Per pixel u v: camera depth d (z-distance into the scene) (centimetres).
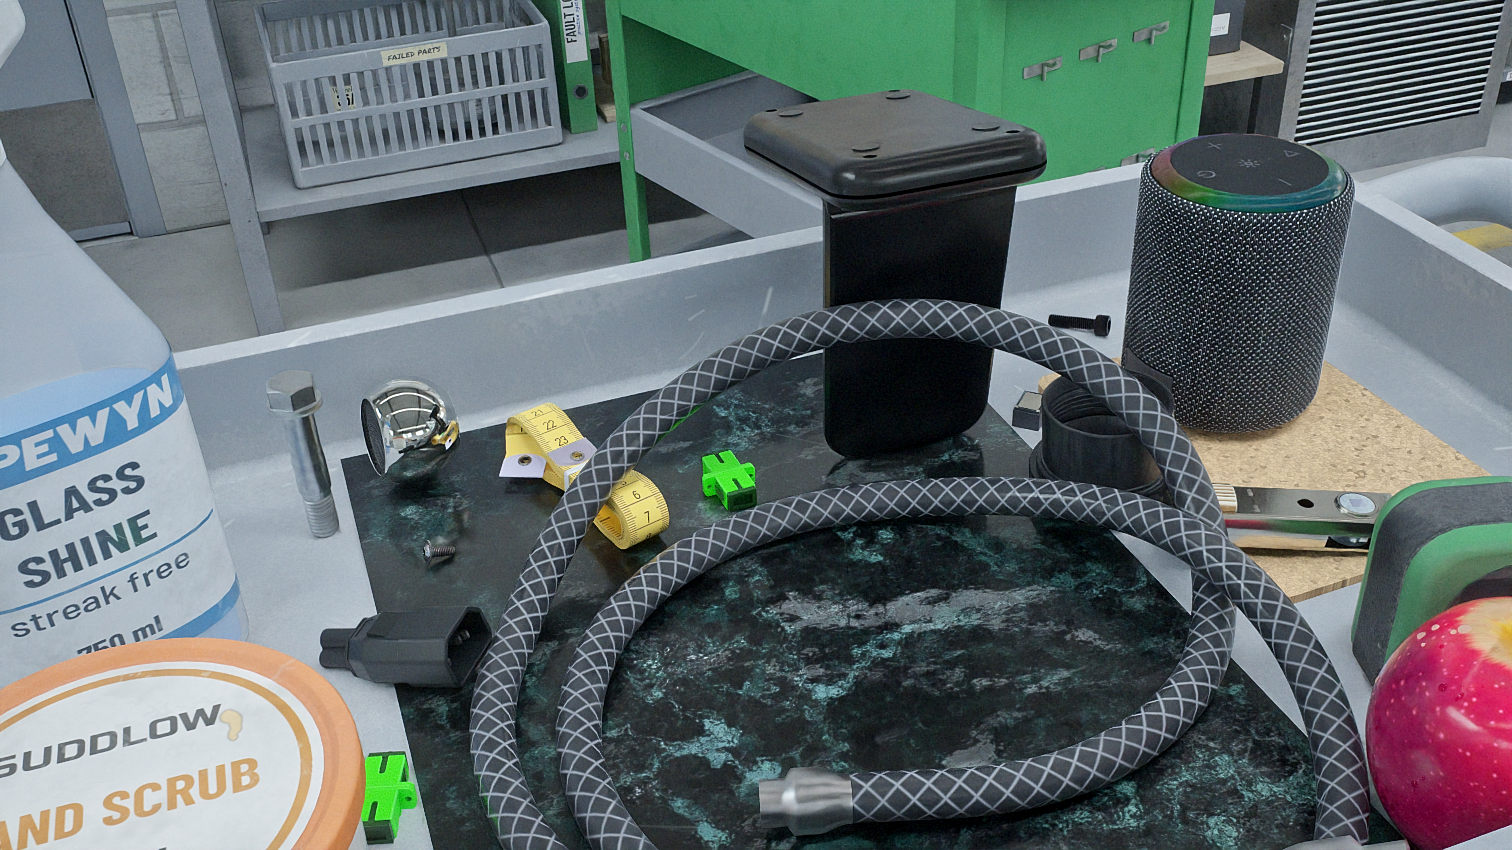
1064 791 46.4
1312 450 62.6
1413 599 48.0
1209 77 249.1
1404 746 42.8
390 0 251.6
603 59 259.3
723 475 61.4
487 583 57.6
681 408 57.9
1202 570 52.1
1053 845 45.9
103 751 37.9
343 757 37.2
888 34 154.3
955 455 63.7
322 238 267.5
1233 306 59.5
